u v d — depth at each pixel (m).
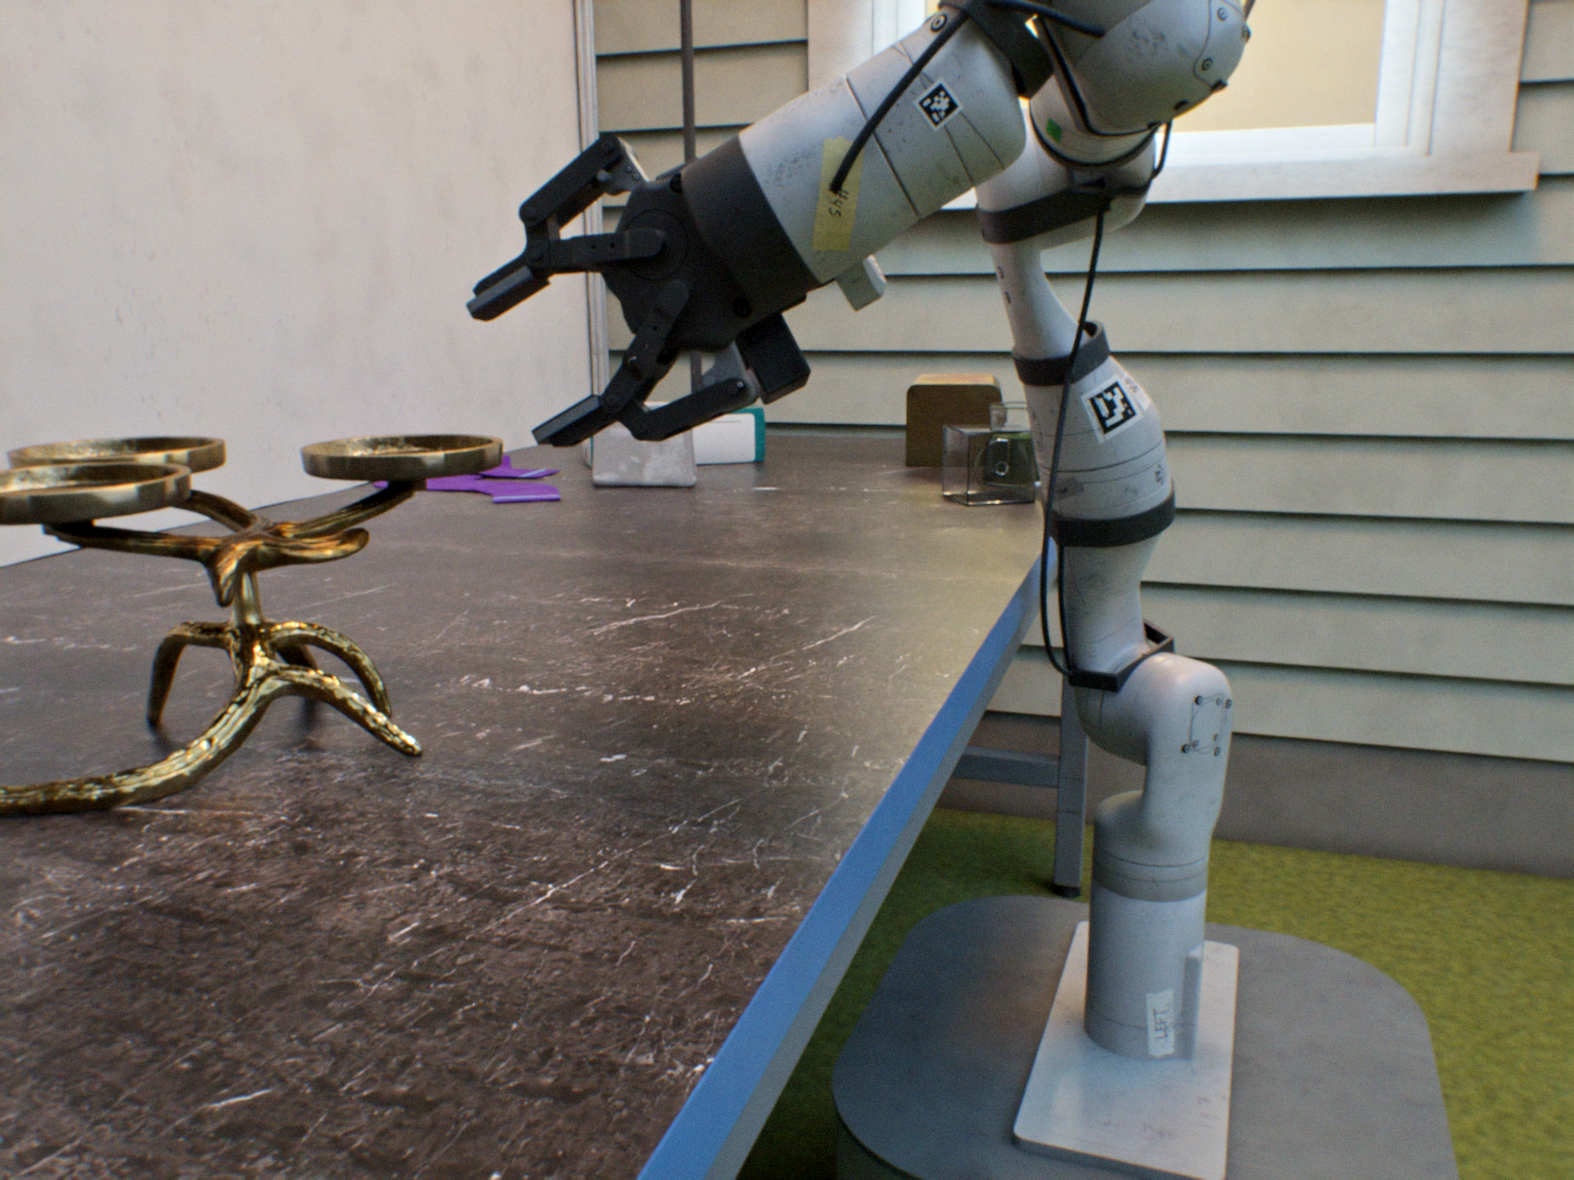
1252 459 1.993
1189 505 2.030
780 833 0.511
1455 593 1.939
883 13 2.018
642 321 0.573
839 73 2.032
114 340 1.146
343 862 0.489
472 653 0.775
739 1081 0.384
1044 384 0.860
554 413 1.921
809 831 0.513
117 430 1.157
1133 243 1.969
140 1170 0.317
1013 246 0.817
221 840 0.510
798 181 0.525
